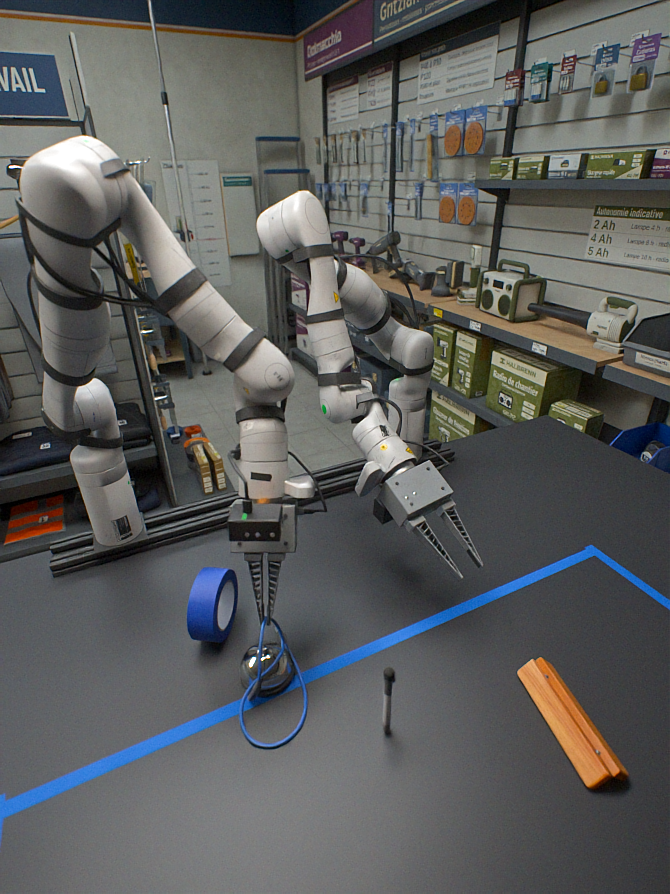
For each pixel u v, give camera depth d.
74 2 3.297
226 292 4.552
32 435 2.129
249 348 0.652
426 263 2.984
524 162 2.011
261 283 4.656
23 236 0.599
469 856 0.555
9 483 1.897
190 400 3.692
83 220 0.546
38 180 0.518
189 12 3.574
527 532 1.053
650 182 1.533
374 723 0.692
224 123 3.967
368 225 3.487
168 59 3.639
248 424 0.694
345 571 0.960
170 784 0.627
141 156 3.824
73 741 0.678
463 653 0.790
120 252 1.707
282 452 0.702
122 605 0.894
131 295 1.808
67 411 0.808
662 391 1.452
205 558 1.001
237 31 3.744
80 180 0.524
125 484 0.956
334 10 3.330
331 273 0.837
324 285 0.829
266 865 0.551
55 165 0.511
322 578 0.945
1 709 0.722
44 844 0.573
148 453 2.088
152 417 2.164
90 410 0.854
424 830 0.578
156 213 0.608
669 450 1.646
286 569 0.968
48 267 0.591
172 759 0.655
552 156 1.888
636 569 0.949
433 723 0.690
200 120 3.888
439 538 1.042
